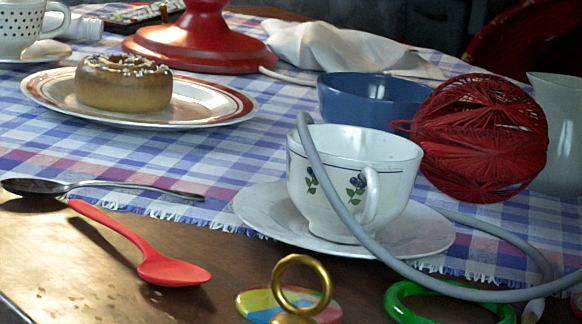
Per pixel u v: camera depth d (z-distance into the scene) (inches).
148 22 52.79
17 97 39.36
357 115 35.71
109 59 38.62
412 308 25.20
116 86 37.28
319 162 26.37
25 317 22.98
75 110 35.79
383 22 144.74
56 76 40.08
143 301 24.21
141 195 30.67
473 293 25.06
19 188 29.86
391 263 25.71
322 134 29.35
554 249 29.78
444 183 33.33
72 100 38.63
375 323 24.25
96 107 37.82
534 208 33.07
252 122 39.16
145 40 46.89
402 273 25.66
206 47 45.97
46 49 44.77
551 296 26.65
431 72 50.50
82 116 35.19
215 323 23.51
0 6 41.92
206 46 46.05
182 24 47.47
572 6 119.47
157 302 24.23
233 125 38.52
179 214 29.52
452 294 25.26
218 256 27.08
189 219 29.17
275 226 27.60
